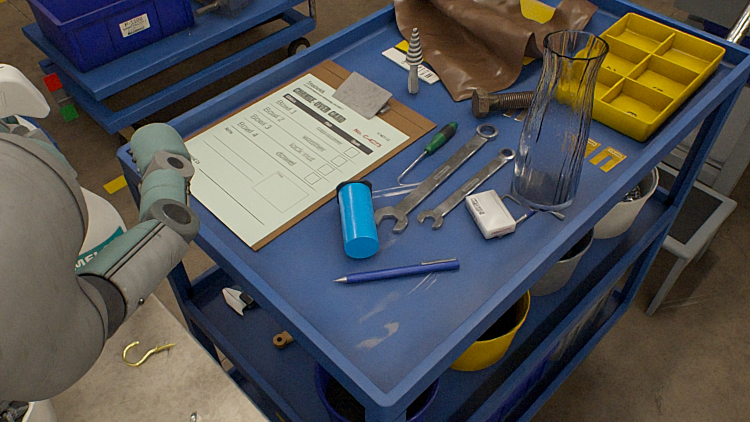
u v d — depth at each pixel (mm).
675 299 1688
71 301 177
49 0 2010
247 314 1061
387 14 1050
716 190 1745
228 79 2381
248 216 774
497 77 960
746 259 1775
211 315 1060
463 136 875
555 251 703
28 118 1972
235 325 1047
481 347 915
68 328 177
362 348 653
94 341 190
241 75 2397
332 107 916
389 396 585
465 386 968
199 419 526
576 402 1496
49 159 170
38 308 163
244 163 839
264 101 928
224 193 802
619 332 1622
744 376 1535
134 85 2363
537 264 686
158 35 2008
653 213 1202
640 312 1662
